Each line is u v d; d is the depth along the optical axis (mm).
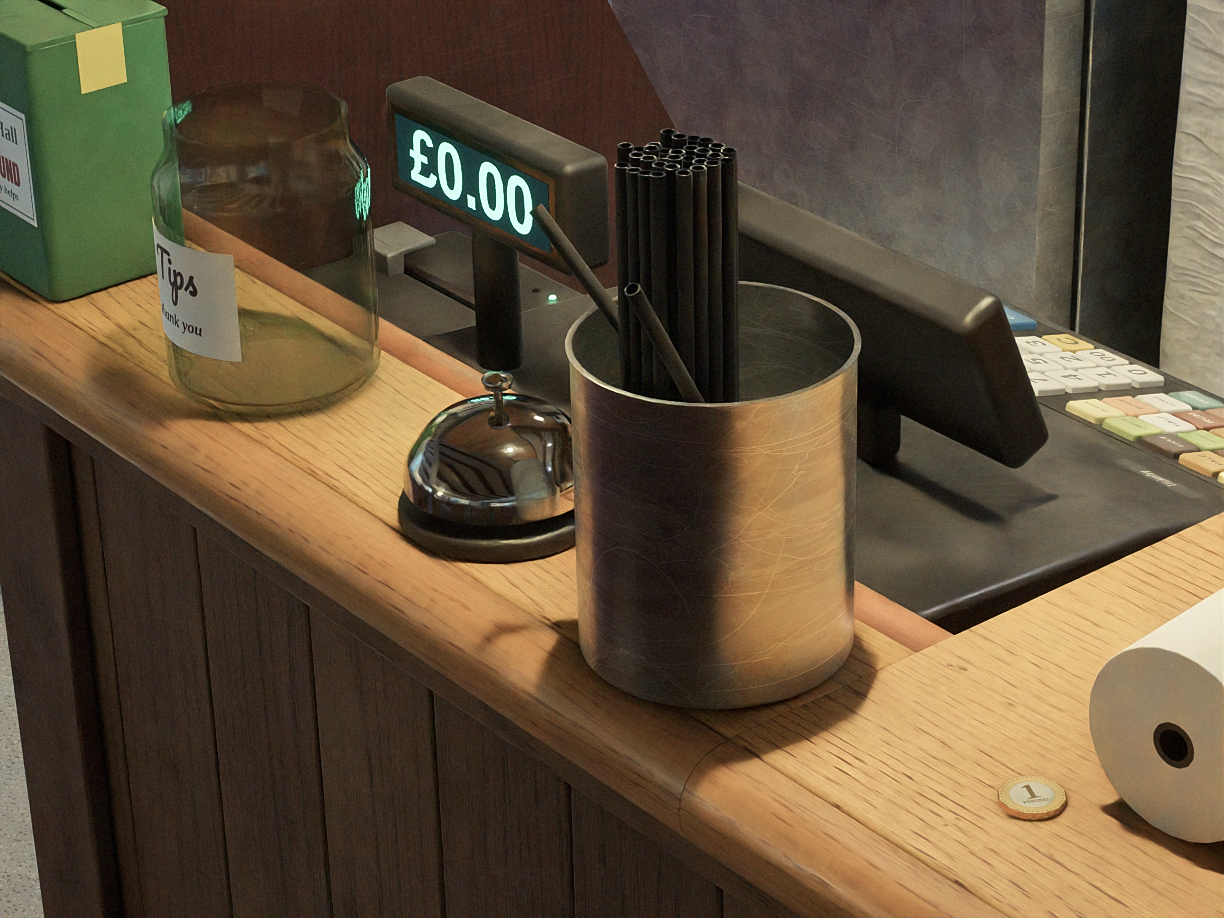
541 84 1897
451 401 1383
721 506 1109
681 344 1105
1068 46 3076
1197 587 1222
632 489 1117
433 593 1242
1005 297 3211
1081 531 1375
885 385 1419
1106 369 1601
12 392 1691
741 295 1183
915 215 3284
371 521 1289
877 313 1373
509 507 1245
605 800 1330
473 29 1849
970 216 3216
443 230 1889
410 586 1251
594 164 1417
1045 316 3198
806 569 1133
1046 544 1362
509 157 1440
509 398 1276
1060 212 3156
